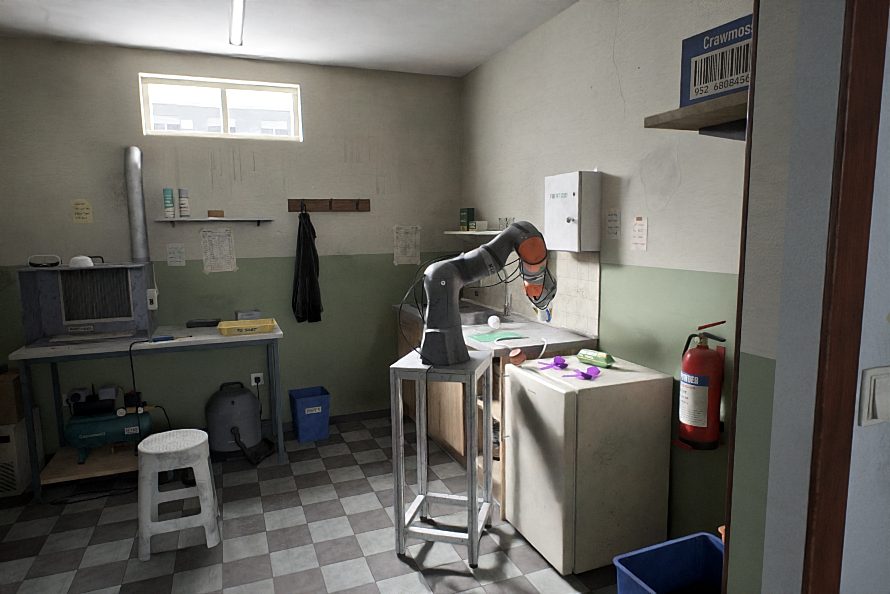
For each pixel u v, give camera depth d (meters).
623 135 2.685
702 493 2.369
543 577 2.414
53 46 3.425
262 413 4.142
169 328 3.713
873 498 0.823
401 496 2.524
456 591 2.330
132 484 3.365
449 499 2.840
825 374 0.735
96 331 3.522
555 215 3.017
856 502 0.809
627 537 2.453
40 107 3.437
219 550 2.656
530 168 3.502
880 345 0.786
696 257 2.318
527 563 2.515
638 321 2.670
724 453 2.249
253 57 3.810
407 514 2.683
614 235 2.789
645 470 2.445
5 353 3.522
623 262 2.743
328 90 4.040
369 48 3.657
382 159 4.242
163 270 3.790
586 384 2.328
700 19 2.223
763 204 0.803
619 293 2.785
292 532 2.804
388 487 3.272
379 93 4.175
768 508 0.827
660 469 2.476
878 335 0.782
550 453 2.376
